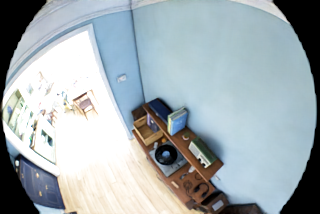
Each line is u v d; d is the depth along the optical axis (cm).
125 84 160.3
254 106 44.4
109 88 145.9
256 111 44.1
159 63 106.4
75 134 258.7
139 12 85.4
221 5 30.3
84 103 278.9
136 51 136.5
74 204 128.8
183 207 146.3
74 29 71.4
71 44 339.5
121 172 197.5
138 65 152.6
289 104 24.5
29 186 52.8
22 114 132.2
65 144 234.1
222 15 34.2
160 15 67.7
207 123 86.0
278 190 29.2
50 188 113.7
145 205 152.2
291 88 21.4
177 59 81.8
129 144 242.1
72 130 267.9
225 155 79.7
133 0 79.4
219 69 55.2
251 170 56.2
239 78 46.5
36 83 240.6
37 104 232.7
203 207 96.2
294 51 12.9
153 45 98.8
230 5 26.7
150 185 180.3
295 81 18.3
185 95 95.6
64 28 61.8
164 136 171.0
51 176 144.1
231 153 72.5
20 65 40.1
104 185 174.9
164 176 129.5
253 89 41.6
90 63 464.6
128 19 100.0
